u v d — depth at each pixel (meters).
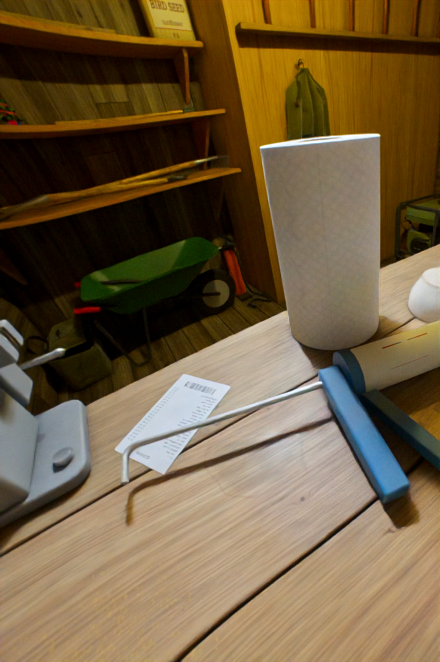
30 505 0.238
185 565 0.203
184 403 0.335
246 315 2.224
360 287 0.342
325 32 1.495
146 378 0.377
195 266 1.783
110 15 1.463
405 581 0.185
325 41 1.582
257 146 1.656
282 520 0.226
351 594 0.182
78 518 0.235
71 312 1.949
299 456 0.272
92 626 0.180
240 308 2.315
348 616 0.173
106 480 0.263
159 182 1.652
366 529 0.215
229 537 0.218
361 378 0.285
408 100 2.097
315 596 0.183
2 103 1.258
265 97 1.546
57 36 1.270
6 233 1.579
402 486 0.218
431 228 2.570
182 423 0.312
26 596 0.197
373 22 1.687
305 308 0.359
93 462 0.280
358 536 0.212
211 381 0.361
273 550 0.209
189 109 1.562
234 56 1.375
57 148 1.547
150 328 2.232
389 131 2.134
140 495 0.249
